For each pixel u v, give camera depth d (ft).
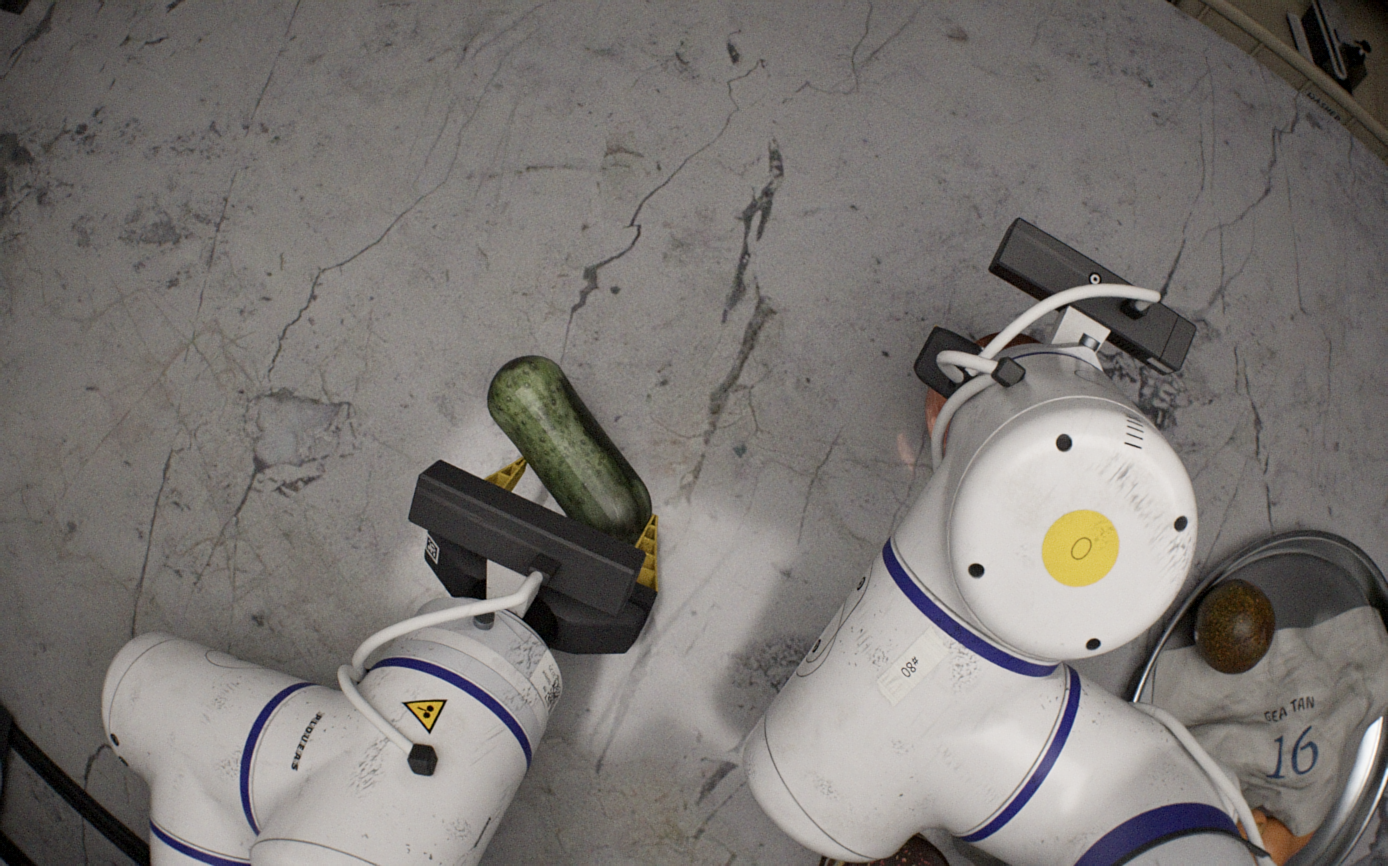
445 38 2.628
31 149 2.584
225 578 2.294
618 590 1.611
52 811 2.117
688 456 2.369
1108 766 1.274
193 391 2.400
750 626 2.281
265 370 2.413
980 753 1.286
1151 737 1.327
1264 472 2.359
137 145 2.569
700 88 2.587
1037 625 1.119
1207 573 2.301
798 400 2.399
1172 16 2.687
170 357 2.421
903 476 2.359
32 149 2.584
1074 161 2.552
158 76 2.624
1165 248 2.499
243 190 2.527
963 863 2.147
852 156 2.545
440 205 2.511
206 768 1.421
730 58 2.610
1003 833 1.304
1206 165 2.563
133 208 2.521
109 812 2.128
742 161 2.539
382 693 1.488
